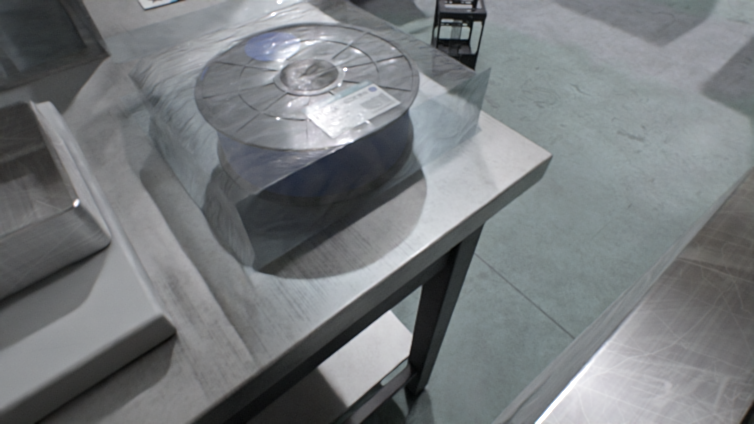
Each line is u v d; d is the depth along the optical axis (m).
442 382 1.026
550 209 1.391
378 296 0.318
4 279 0.253
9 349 0.242
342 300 0.296
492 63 1.982
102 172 0.378
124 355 0.257
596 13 2.324
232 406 0.267
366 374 0.844
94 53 0.502
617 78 1.902
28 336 0.247
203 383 0.258
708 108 1.756
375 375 0.843
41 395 0.232
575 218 1.366
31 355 0.240
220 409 0.258
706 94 1.822
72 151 0.353
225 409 0.263
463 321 1.130
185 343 0.275
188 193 0.362
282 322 0.285
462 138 0.411
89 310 0.258
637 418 0.210
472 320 1.132
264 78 0.358
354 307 0.300
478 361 1.060
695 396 0.217
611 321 0.305
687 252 0.275
